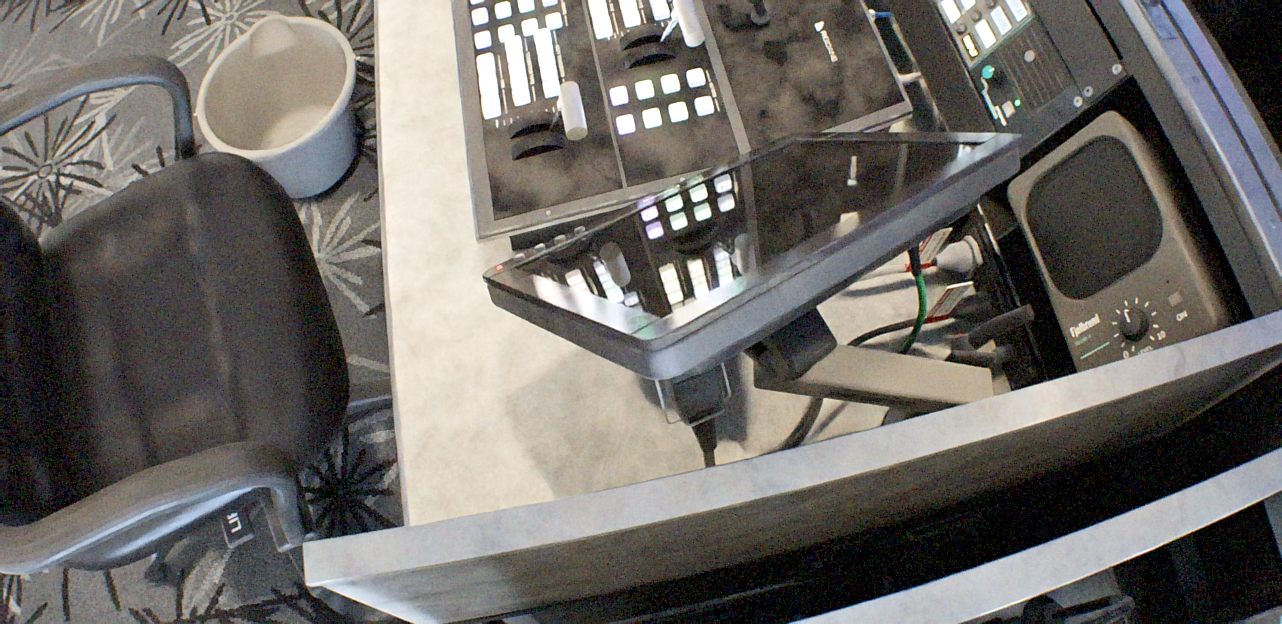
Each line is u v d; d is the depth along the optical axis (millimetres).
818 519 539
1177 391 493
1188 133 551
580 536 401
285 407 959
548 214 712
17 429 804
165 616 1295
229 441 936
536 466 686
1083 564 352
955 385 579
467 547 396
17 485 758
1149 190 540
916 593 347
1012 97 690
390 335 733
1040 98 664
